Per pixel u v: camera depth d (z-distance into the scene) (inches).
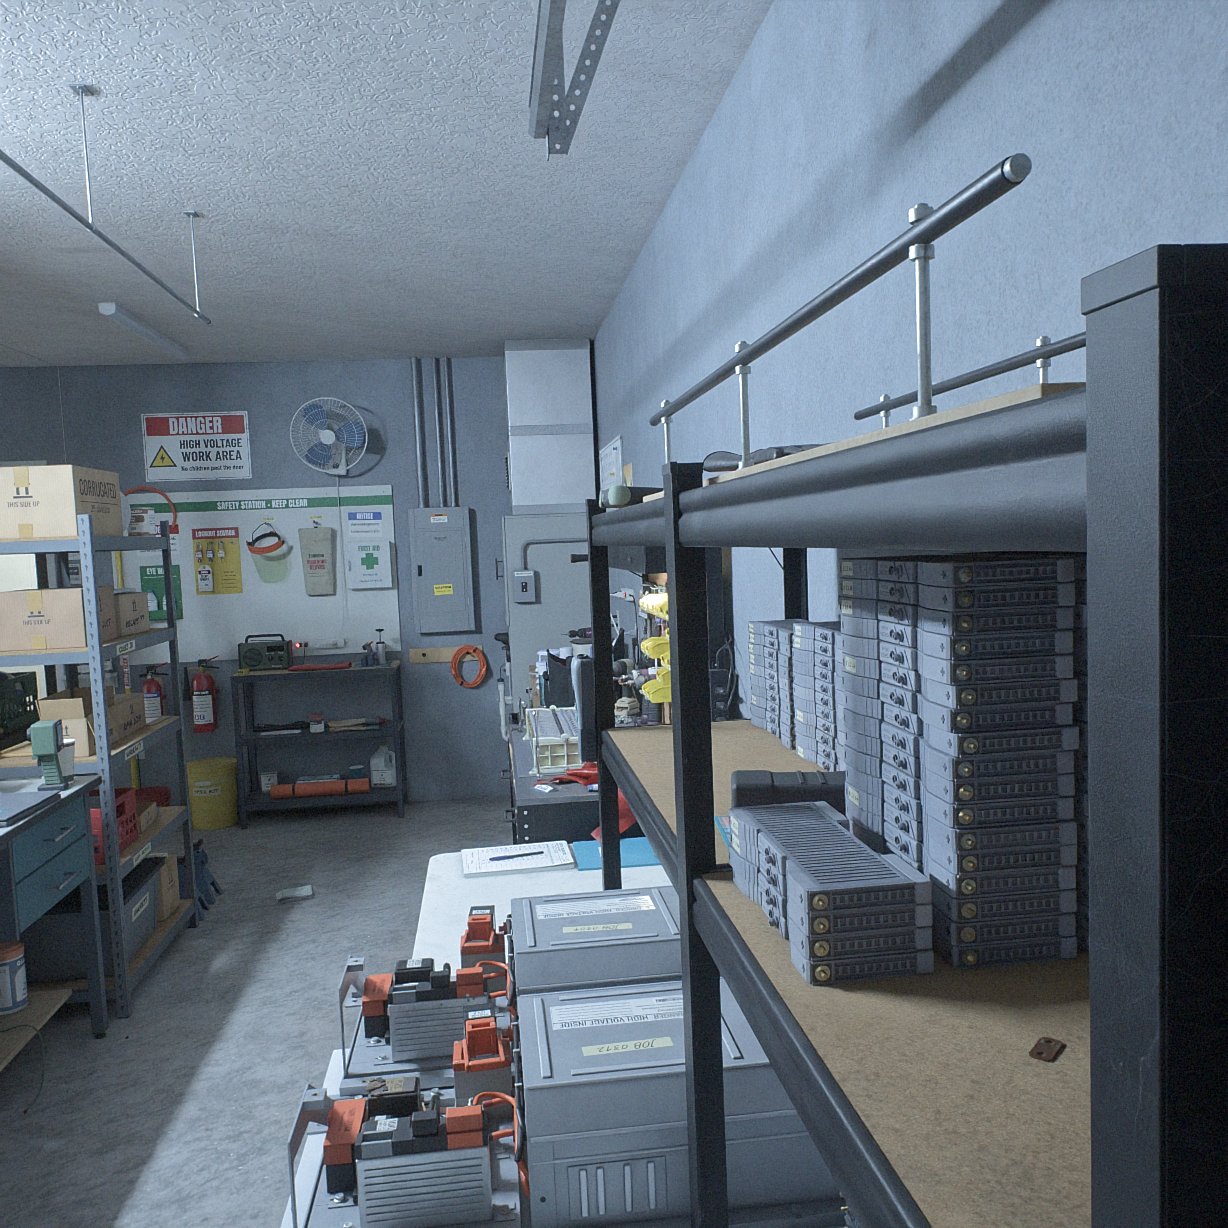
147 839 158.59
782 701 71.06
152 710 247.66
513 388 236.19
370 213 142.90
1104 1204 13.94
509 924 73.95
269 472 252.16
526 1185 49.35
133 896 151.24
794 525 27.09
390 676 244.24
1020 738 33.68
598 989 59.97
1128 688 12.83
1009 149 52.44
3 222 140.29
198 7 87.39
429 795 262.50
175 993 153.06
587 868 105.82
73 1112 121.19
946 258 60.00
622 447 200.22
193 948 170.33
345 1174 52.05
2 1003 130.97
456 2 88.31
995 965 34.21
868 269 26.26
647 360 166.25
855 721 42.35
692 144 122.59
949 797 33.90
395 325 215.52
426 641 259.61
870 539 21.86
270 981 155.93
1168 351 11.94
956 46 57.48
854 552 77.40
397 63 98.98
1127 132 43.05
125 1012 145.46
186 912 174.89
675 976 65.68
